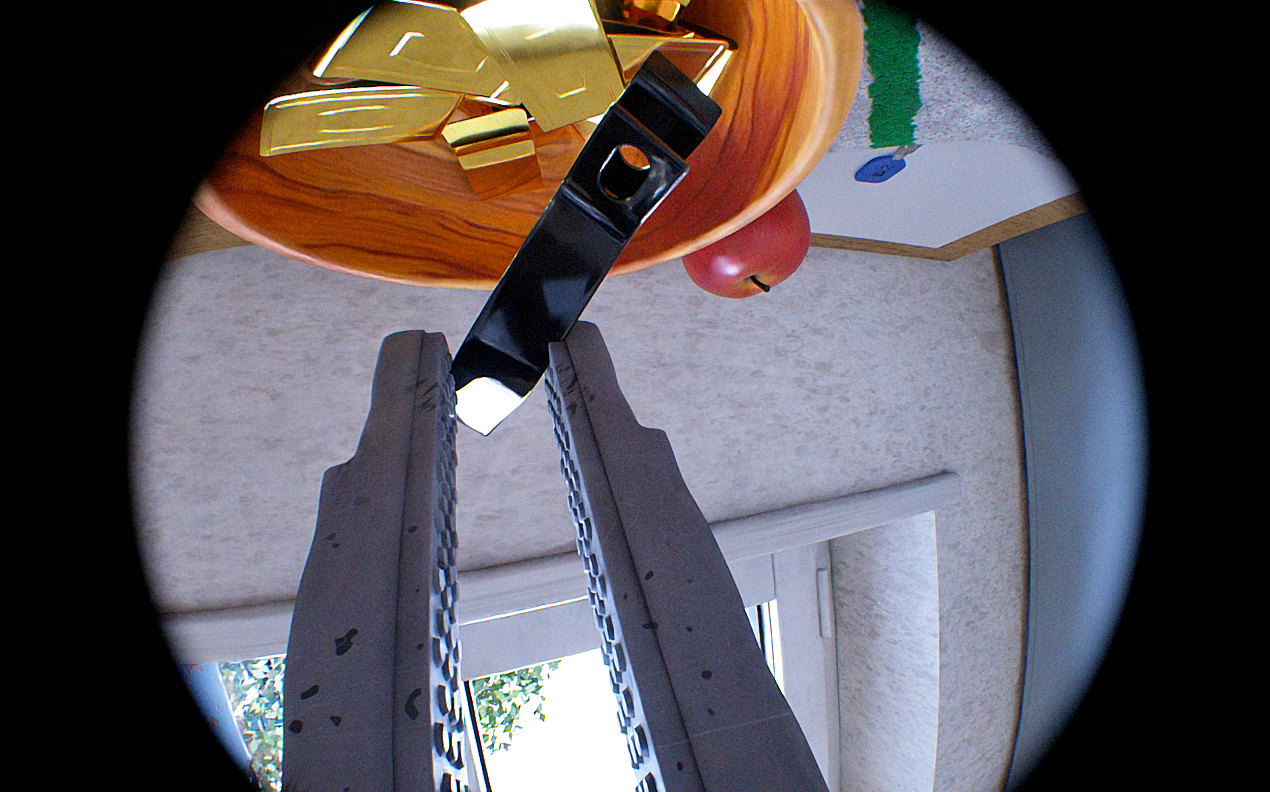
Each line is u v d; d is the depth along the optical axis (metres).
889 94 0.129
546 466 0.280
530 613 0.395
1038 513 0.425
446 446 0.068
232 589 0.220
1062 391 0.390
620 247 0.078
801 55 0.094
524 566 0.265
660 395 0.307
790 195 0.192
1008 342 0.444
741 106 0.128
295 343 0.234
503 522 0.271
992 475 0.428
